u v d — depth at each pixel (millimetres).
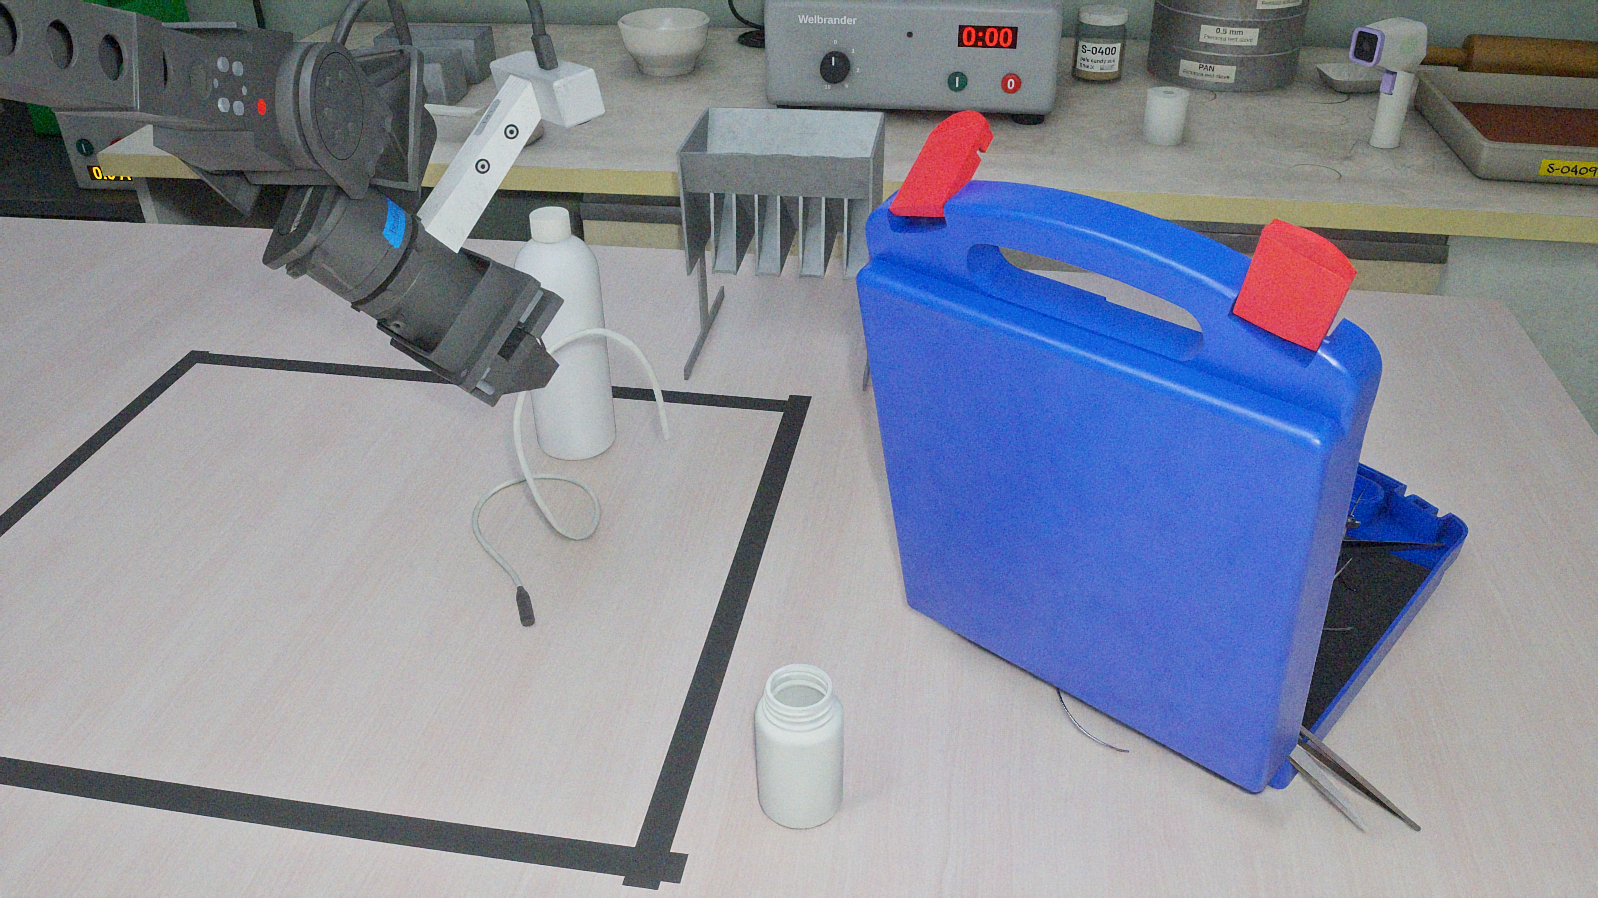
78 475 982
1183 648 606
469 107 1629
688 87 1685
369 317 1210
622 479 966
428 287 647
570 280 902
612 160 1445
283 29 2082
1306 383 478
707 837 672
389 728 744
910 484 685
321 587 858
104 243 1383
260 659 796
